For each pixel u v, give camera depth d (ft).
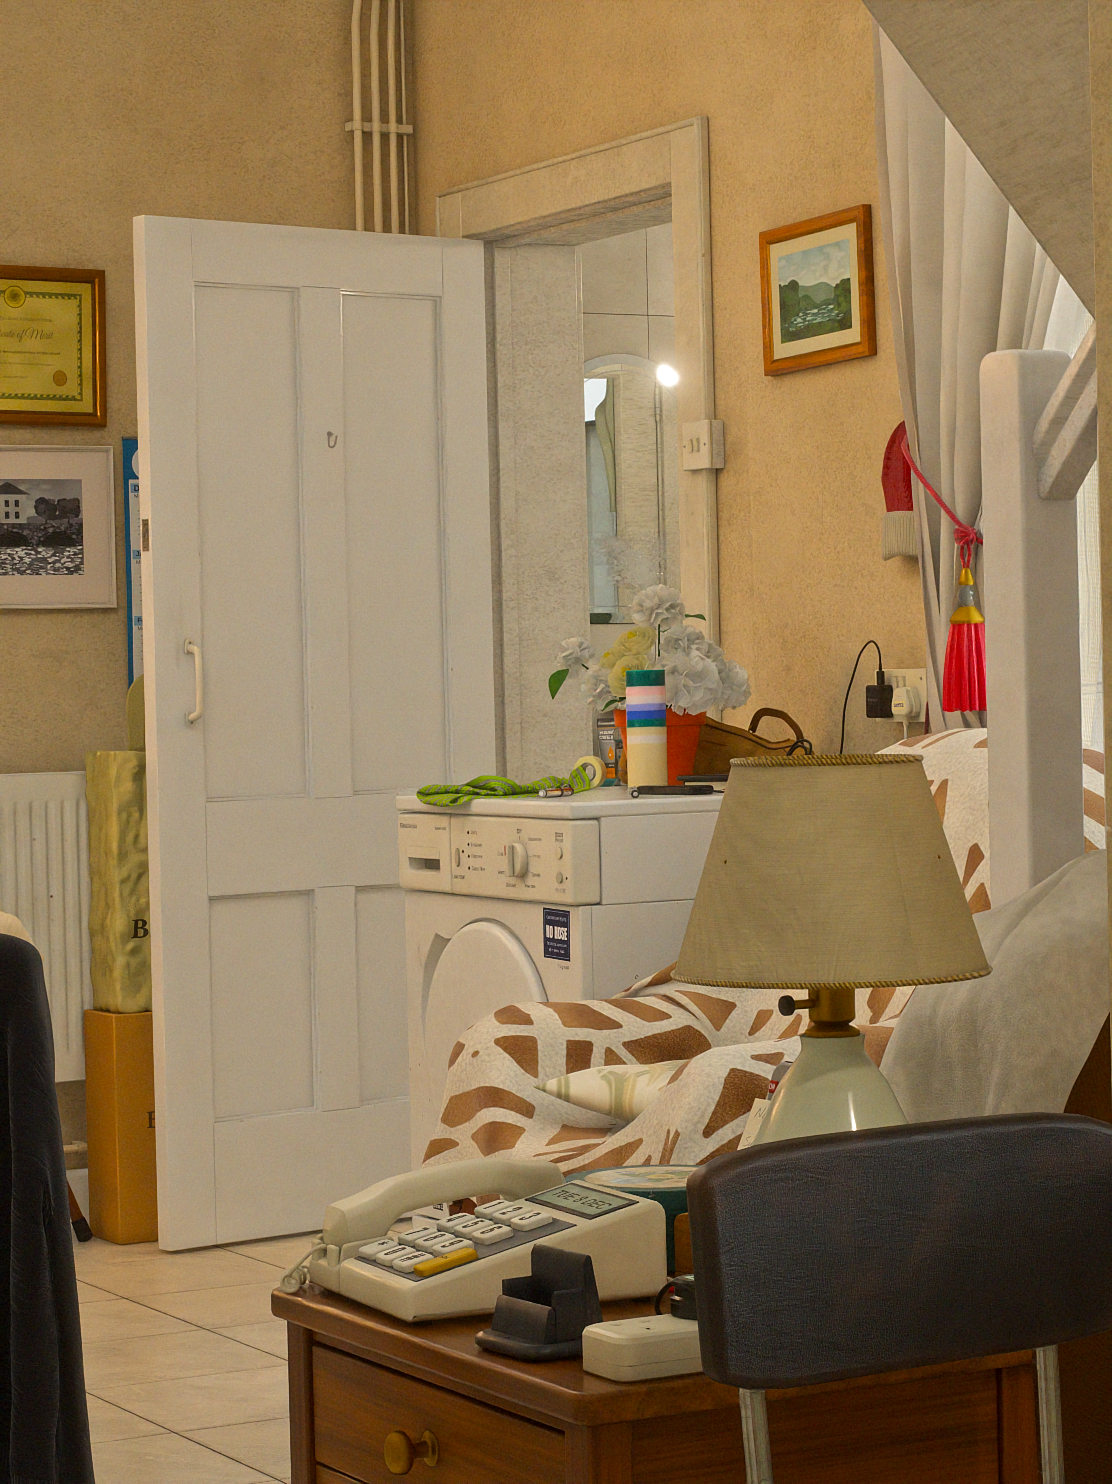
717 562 20.494
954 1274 7.237
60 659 22.573
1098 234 7.931
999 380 12.940
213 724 21.682
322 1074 22.145
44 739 22.522
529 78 22.341
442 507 22.784
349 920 22.280
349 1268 8.531
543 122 22.196
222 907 21.721
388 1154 22.468
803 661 19.737
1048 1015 8.458
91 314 22.620
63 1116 22.592
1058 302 16.667
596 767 19.389
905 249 17.817
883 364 18.959
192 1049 21.529
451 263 22.800
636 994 17.230
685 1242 8.747
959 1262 7.247
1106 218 7.904
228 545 21.754
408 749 22.627
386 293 22.488
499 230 22.745
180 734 21.479
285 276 21.977
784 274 19.711
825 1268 7.052
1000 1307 7.291
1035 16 10.505
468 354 22.886
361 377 22.396
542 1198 8.723
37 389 22.444
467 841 18.433
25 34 22.442
